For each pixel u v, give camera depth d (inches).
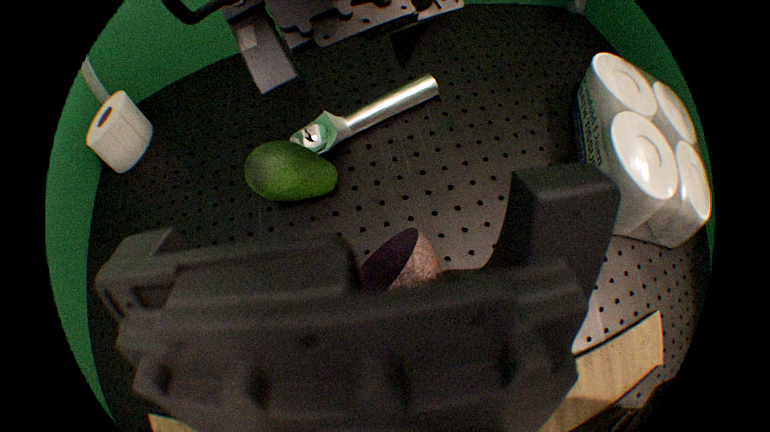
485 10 19.15
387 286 5.35
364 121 14.78
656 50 11.70
